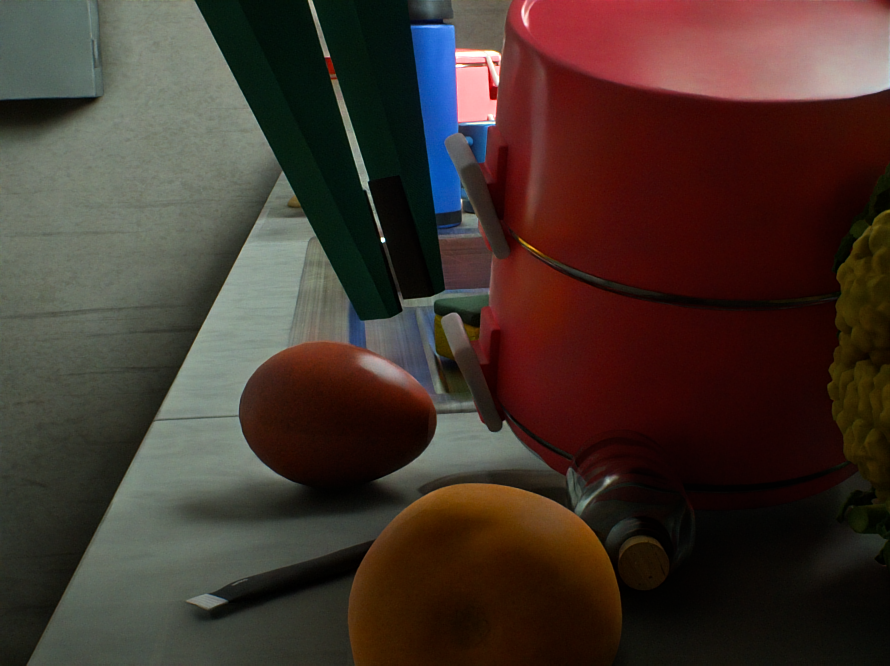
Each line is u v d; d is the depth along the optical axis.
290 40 0.405
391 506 0.662
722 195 0.556
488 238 0.619
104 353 2.555
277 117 0.409
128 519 0.657
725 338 0.584
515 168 0.603
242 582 0.552
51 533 2.592
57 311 2.540
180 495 0.690
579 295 0.597
